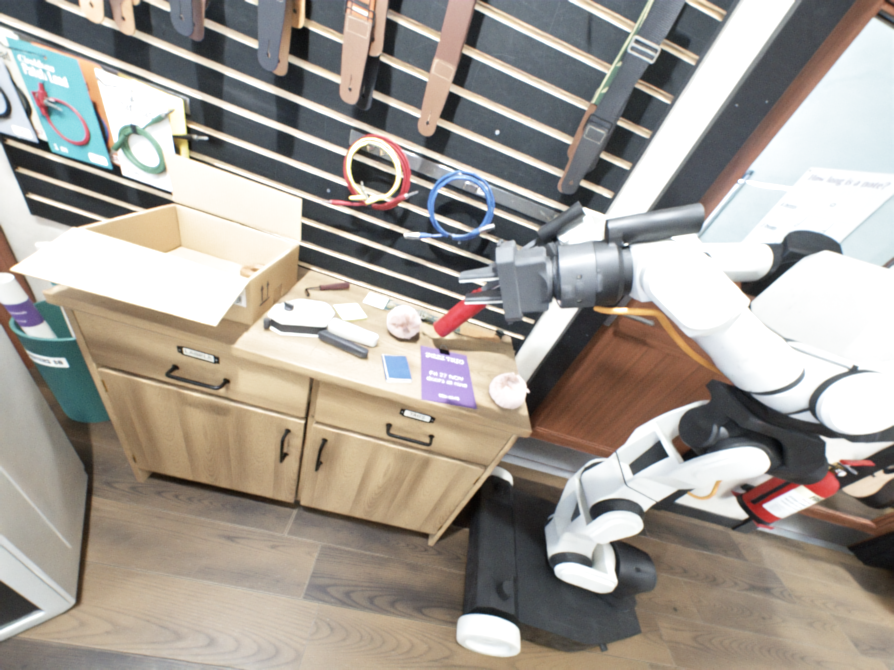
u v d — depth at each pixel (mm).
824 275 545
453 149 816
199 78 762
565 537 984
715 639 1289
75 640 765
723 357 384
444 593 1099
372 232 953
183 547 965
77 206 962
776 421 623
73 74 708
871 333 464
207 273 638
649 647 1182
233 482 1024
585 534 885
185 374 747
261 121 809
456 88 754
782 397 375
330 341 758
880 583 1887
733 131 755
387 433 782
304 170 866
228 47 726
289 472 968
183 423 857
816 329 529
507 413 792
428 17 677
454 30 633
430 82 681
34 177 920
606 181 837
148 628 817
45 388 1193
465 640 947
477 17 673
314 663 866
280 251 888
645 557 1087
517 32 682
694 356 426
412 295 1069
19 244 1068
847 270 530
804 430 599
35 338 906
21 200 980
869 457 1419
